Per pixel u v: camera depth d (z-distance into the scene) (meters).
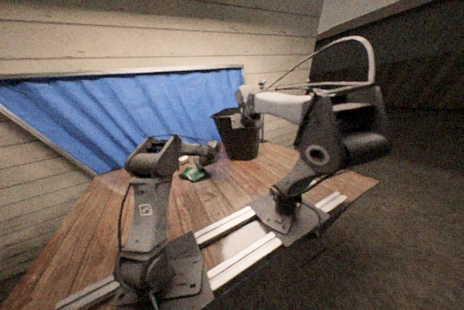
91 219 0.537
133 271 0.226
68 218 0.555
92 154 0.814
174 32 0.704
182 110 0.909
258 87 1.118
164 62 0.752
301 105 0.176
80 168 0.848
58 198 0.885
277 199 0.366
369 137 0.150
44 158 0.743
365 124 0.166
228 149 0.779
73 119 0.675
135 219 0.257
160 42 0.701
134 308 0.268
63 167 0.805
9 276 1.026
